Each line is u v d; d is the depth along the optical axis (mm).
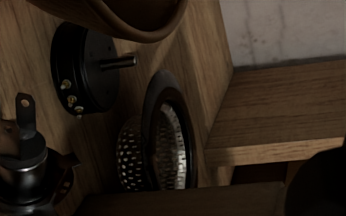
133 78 484
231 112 689
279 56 777
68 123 383
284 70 754
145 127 402
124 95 465
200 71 650
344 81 693
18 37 340
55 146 365
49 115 363
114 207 371
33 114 271
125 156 427
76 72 368
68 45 370
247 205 342
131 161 425
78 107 378
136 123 436
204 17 686
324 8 741
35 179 269
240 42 781
